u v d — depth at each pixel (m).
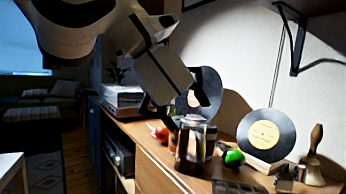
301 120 0.562
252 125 0.563
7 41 3.070
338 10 0.464
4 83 2.945
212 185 0.415
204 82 0.760
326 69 0.504
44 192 1.432
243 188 0.406
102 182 1.349
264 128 0.532
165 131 0.606
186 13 1.011
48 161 1.879
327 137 0.510
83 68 3.821
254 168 0.505
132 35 0.299
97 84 3.220
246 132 0.568
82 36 0.272
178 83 0.341
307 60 0.541
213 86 0.714
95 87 3.394
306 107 0.549
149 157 0.561
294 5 0.451
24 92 2.912
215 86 0.706
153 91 0.323
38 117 2.246
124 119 0.878
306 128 0.552
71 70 3.698
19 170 0.566
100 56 2.816
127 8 0.298
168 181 0.469
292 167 0.528
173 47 1.137
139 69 0.318
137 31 0.299
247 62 0.708
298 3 0.437
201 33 0.918
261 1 0.440
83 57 0.340
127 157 0.899
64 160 1.929
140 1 1.059
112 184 1.334
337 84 0.486
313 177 0.448
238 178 0.454
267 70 0.644
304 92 0.551
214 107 0.686
